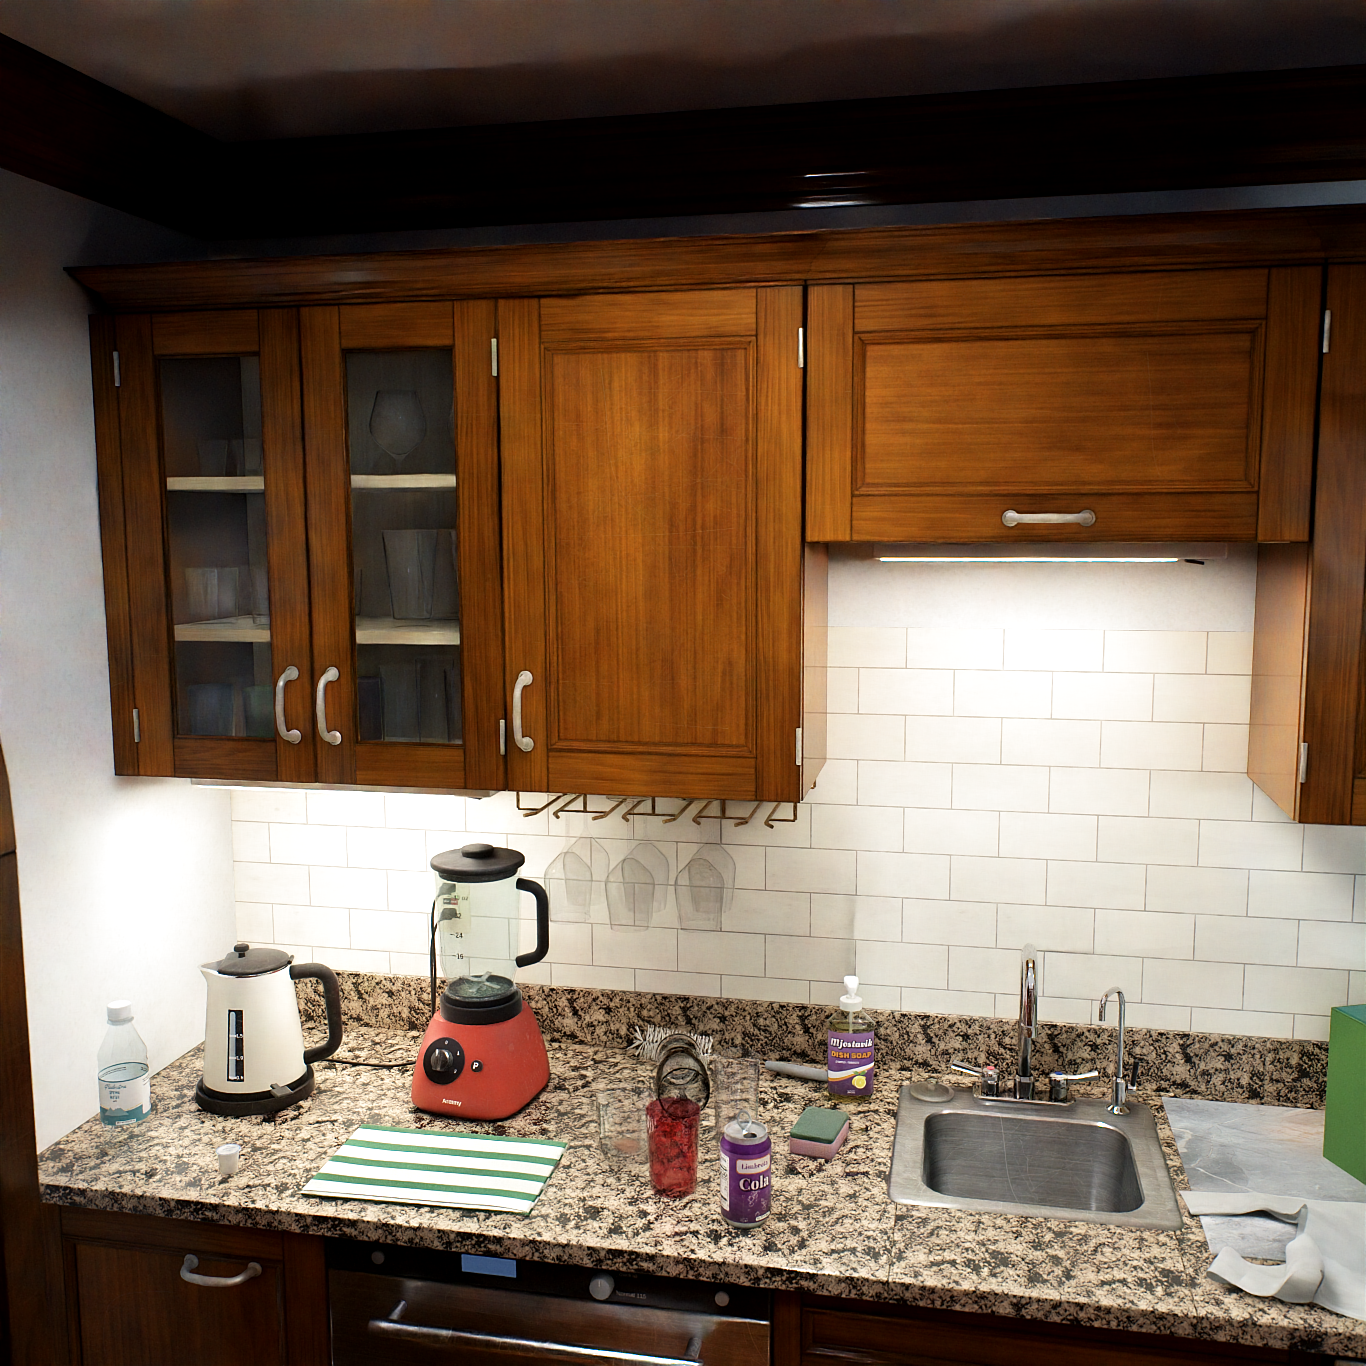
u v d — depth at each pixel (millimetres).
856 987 2047
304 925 2416
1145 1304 1551
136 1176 1863
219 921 2392
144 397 1994
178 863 2264
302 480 1957
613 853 2275
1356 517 1665
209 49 1737
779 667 1841
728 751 1871
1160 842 2082
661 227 2139
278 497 1968
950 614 2117
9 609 1854
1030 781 2113
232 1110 2045
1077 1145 2018
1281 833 2043
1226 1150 1920
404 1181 1833
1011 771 2117
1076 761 2094
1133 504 1718
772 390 1797
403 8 1600
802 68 1822
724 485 1834
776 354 1790
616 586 1884
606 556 1882
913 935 2183
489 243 2201
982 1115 2045
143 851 2167
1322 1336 1503
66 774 1978
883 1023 2199
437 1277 1770
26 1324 1303
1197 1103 2073
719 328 1802
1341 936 2043
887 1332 1657
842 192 2060
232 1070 2053
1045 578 2079
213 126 2079
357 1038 2353
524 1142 1945
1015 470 1751
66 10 1601
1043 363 1728
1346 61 1804
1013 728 2108
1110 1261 1641
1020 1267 1628
